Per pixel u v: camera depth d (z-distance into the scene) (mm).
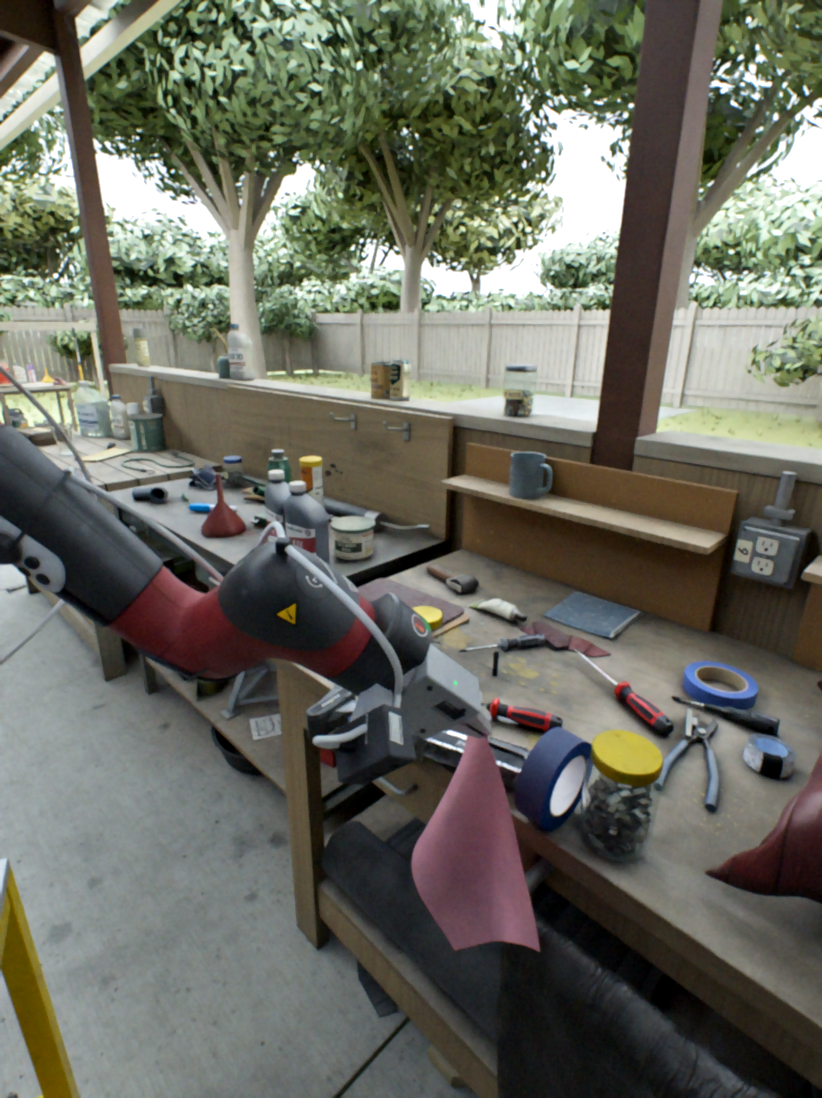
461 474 1636
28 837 1741
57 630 2915
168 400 2901
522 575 1479
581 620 1245
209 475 2196
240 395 2312
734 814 757
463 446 1607
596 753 673
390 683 549
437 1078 1191
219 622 518
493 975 1053
